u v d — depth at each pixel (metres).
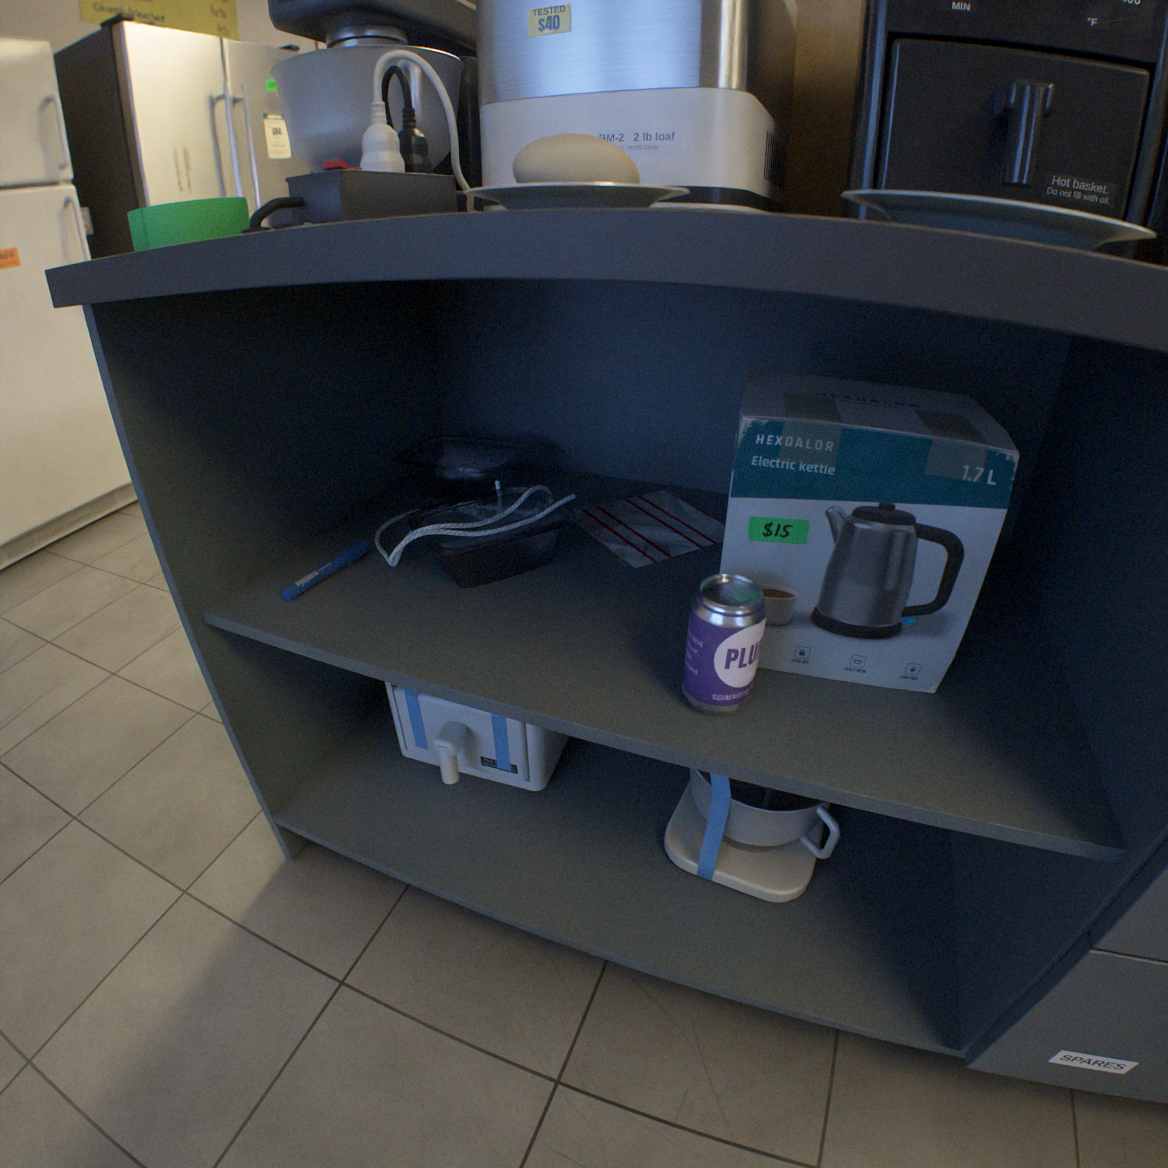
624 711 0.582
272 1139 0.610
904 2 0.383
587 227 0.307
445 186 0.512
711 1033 0.743
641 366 0.962
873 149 0.452
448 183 0.514
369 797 0.943
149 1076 0.651
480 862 0.849
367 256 0.359
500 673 0.629
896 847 0.853
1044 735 0.537
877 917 0.760
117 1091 0.628
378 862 0.843
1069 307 0.243
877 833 0.877
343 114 0.541
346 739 1.049
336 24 0.521
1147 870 0.388
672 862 0.850
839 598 0.570
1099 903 0.434
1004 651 0.651
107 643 1.464
